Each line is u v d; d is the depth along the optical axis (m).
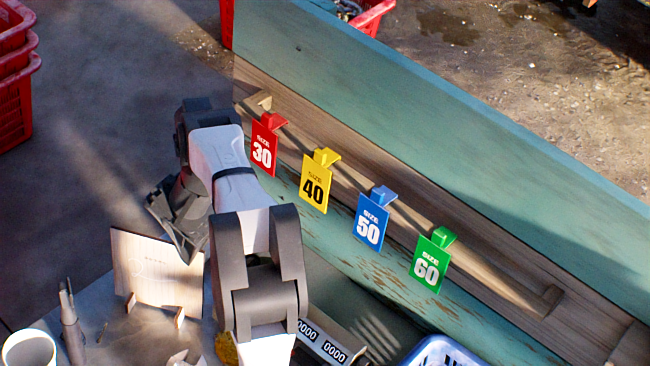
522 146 0.978
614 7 3.773
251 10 1.207
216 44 3.204
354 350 1.207
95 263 2.367
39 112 2.823
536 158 0.971
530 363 1.156
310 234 1.387
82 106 2.866
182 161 1.022
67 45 3.121
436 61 3.262
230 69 3.095
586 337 1.051
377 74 1.092
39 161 2.647
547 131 3.014
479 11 3.580
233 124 0.981
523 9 3.640
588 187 0.935
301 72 1.198
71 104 2.869
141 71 3.039
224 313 0.815
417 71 1.048
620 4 3.805
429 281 1.119
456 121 1.034
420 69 1.051
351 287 1.357
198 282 1.220
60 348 1.210
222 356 1.224
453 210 1.117
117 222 2.492
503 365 1.201
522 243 1.056
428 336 1.237
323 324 1.236
